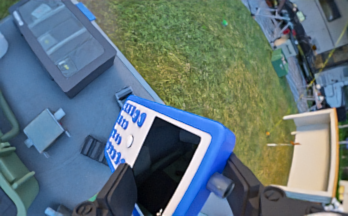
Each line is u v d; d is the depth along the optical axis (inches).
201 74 45.24
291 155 80.42
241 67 58.57
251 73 63.03
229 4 68.73
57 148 7.38
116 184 2.76
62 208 6.36
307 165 55.08
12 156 5.21
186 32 46.24
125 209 2.82
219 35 54.73
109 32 33.92
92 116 8.73
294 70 119.16
